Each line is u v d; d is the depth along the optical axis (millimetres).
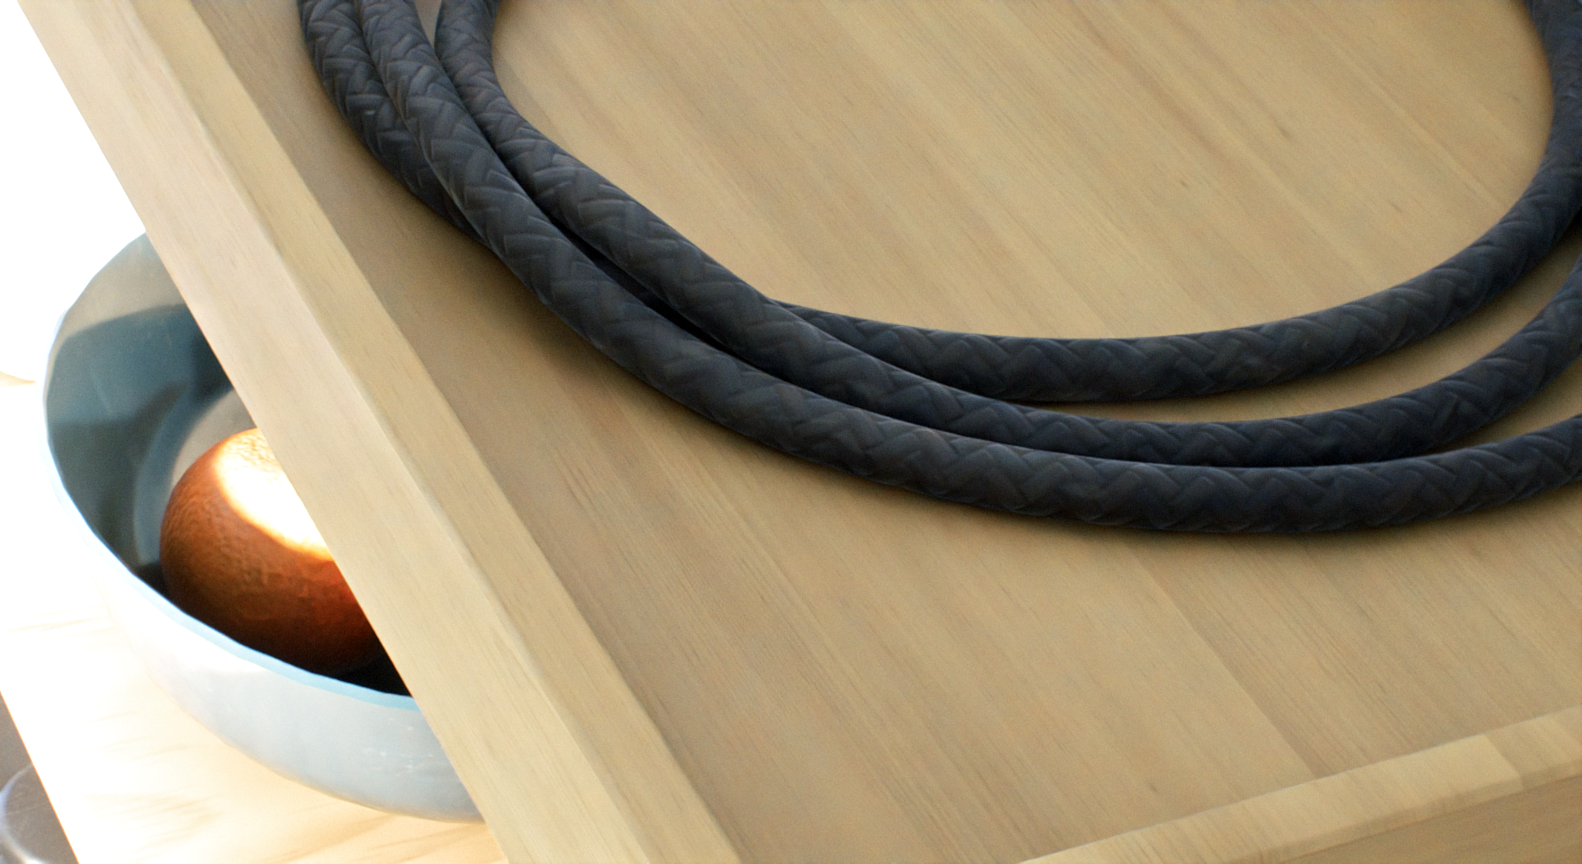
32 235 817
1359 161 459
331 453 367
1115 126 458
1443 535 399
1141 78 468
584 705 322
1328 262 439
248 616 739
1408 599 389
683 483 388
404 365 359
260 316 381
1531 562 397
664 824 312
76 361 759
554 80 448
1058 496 387
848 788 353
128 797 746
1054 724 365
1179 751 364
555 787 327
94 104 425
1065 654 374
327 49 435
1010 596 380
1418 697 376
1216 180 451
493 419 392
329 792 717
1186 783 360
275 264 373
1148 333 422
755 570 378
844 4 473
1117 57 471
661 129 443
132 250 782
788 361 394
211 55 399
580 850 324
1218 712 370
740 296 396
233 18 450
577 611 333
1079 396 406
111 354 776
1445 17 492
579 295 397
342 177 425
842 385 393
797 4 471
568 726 321
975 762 359
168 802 747
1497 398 411
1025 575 383
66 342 754
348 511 366
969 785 356
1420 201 454
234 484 745
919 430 389
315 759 705
